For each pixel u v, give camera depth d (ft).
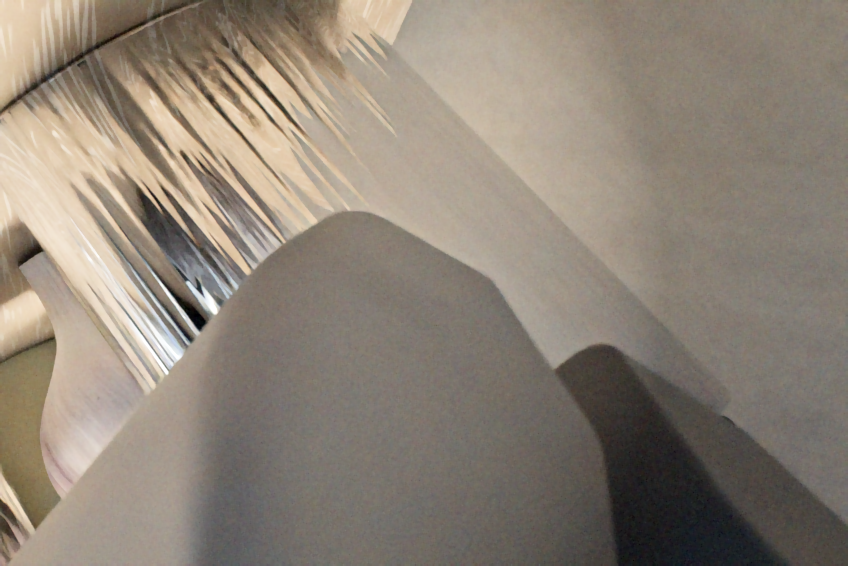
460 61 0.851
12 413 0.911
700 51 0.633
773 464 0.233
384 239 0.222
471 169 0.558
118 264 0.513
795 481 0.230
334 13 0.620
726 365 0.757
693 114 0.663
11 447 0.899
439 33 0.857
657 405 0.221
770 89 0.603
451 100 0.891
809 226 0.628
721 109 0.642
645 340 0.514
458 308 0.204
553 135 0.796
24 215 0.561
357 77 0.576
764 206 0.651
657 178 0.721
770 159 0.628
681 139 0.683
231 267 0.498
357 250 0.202
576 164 0.789
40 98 0.556
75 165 0.537
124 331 0.511
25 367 0.934
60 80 0.557
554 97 0.772
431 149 0.554
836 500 0.729
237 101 0.543
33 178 0.546
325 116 0.545
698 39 0.630
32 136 0.550
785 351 0.699
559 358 0.480
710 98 0.645
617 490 0.215
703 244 0.715
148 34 0.564
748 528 0.178
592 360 0.256
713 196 0.684
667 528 0.194
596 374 0.250
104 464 0.186
